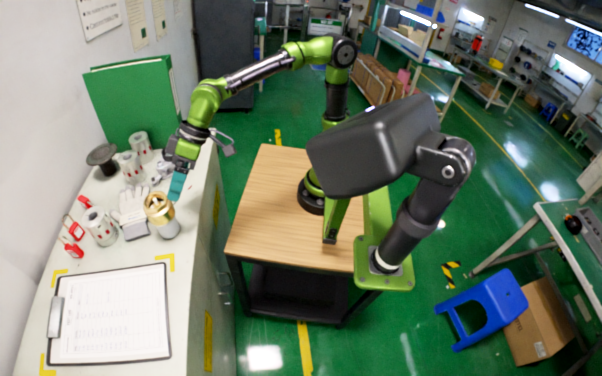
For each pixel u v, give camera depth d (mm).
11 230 362
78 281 449
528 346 1049
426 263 1639
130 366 363
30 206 431
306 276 1247
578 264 753
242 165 2134
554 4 3936
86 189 640
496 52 6218
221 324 837
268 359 1156
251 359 1146
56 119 519
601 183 919
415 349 1229
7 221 352
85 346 360
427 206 159
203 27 1914
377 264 226
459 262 1659
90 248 516
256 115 2717
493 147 2984
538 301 1131
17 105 365
